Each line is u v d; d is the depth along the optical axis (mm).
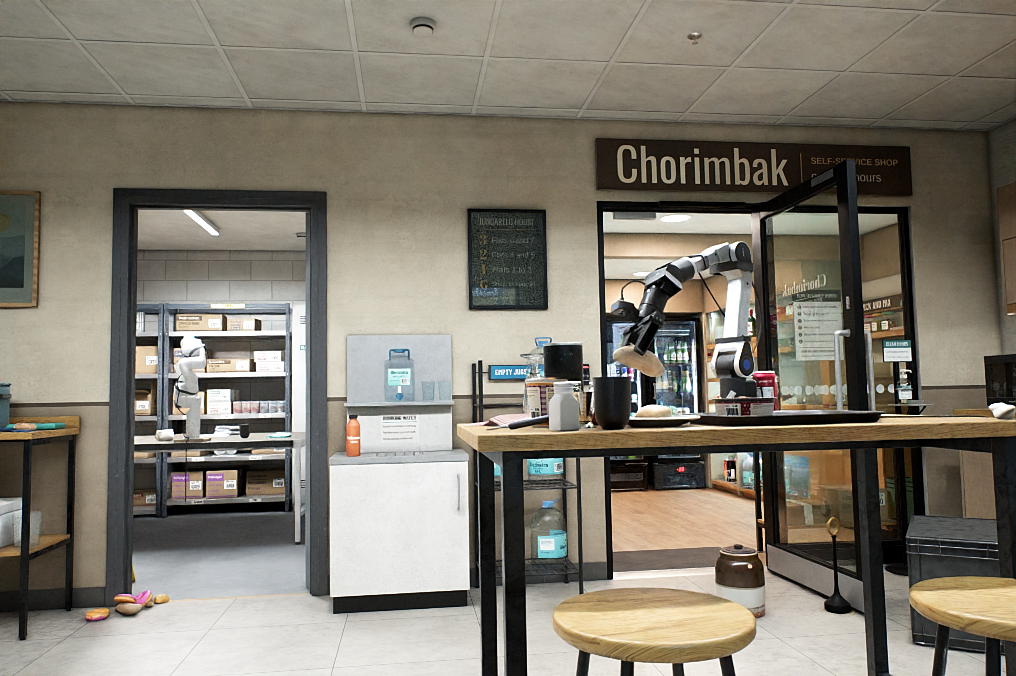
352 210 4129
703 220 5347
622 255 5690
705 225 5509
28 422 3798
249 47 3385
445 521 3650
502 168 4259
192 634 3330
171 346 7307
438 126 4228
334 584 3560
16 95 3867
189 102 4001
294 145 4113
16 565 3774
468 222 4187
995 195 4628
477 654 3001
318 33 3274
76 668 2931
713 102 4142
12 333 3852
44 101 3942
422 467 3654
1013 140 4487
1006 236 4225
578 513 3780
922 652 2926
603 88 3923
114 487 3851
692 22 3240
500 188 4249
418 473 3650
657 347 8556
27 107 3943
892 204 4566
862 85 3949
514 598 1424
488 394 4154
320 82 3781
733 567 3431
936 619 1253
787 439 1489
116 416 3878
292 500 6869
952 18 3250
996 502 1608
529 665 2868
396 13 3116
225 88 3831
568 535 4155
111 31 3221
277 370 7033
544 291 4215
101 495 3851
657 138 4396
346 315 4083
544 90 3934
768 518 4260
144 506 6952
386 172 4169
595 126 4351
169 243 7070
